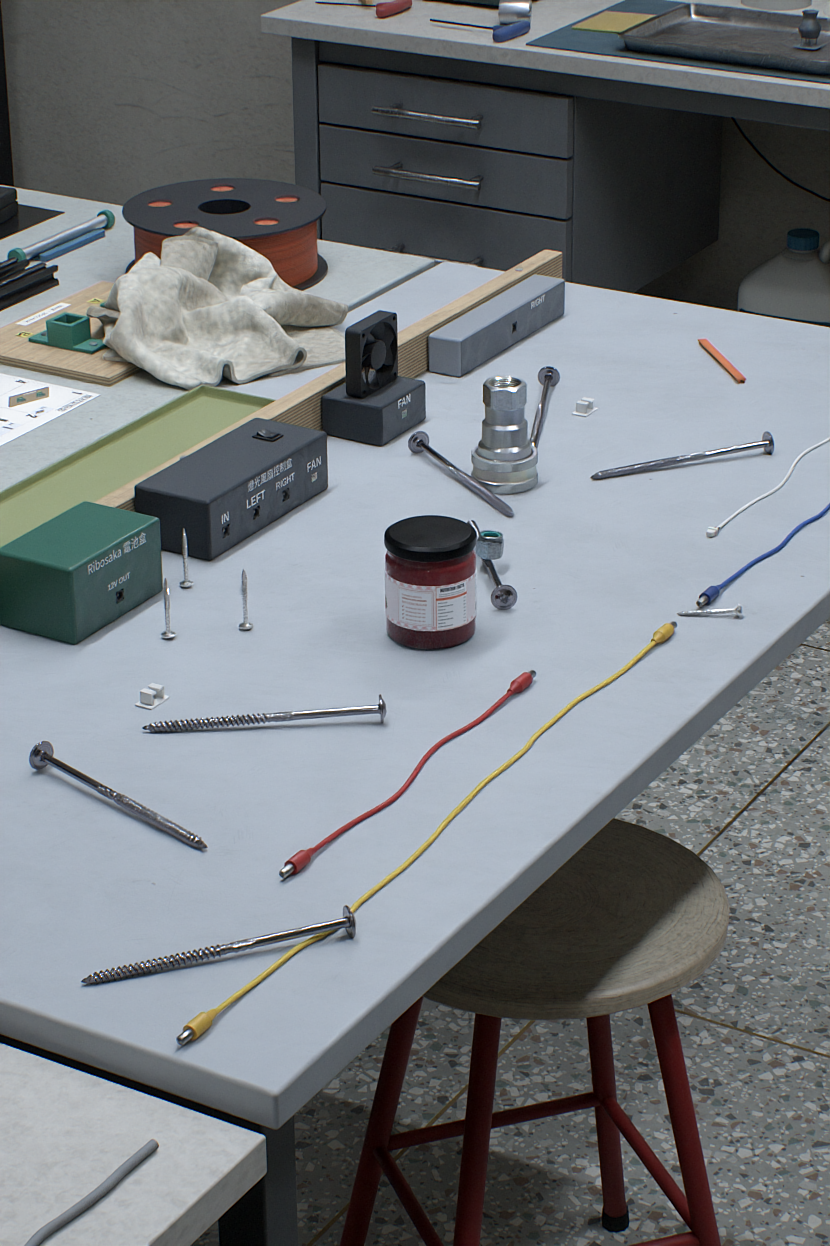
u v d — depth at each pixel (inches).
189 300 102.72
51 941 65.00
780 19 149.70
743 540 85.66
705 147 164.53
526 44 147.91
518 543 85.61
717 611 80.61
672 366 99.71
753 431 93.91
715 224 168.11
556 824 69.78
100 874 67.75
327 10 155.74
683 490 89.30
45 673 77.75
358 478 90.46
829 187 167.60
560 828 69.59
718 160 166.53
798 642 80.92
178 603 81.87
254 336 100.44
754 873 128.36
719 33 149.14
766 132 168.37
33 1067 61.74
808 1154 108.87
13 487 88.90
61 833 69.59
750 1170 107.97
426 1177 107.76
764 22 150.19
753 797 134.88
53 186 198.07
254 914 66.00
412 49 150.67
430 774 72.21
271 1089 59.53
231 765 72.75
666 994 87.18
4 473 91.13
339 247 112.65
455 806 70.66
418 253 156.77
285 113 185.66
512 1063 114.68
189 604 81.80
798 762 138.06
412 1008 95.01
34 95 195.91
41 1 192.55
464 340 98.45
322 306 102.76
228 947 64.10
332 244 113.02
